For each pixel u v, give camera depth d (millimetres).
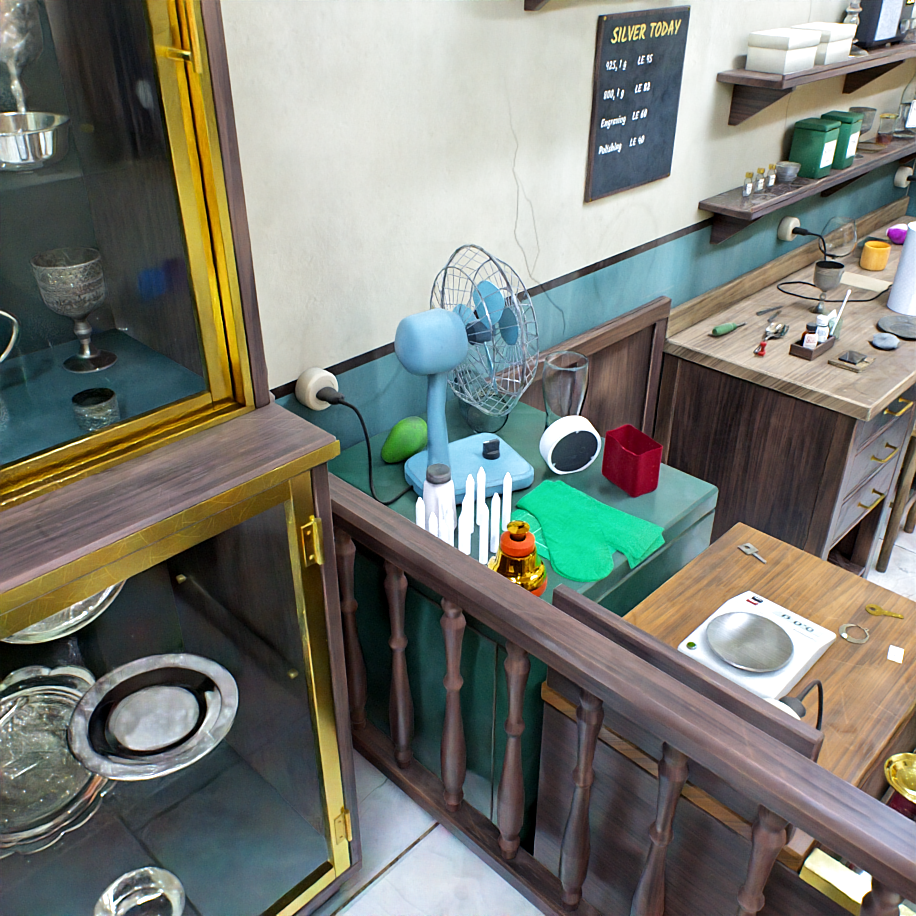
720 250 2423
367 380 1626
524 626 1052
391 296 1592
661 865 1074
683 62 1957
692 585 1385
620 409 2321
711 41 2024
